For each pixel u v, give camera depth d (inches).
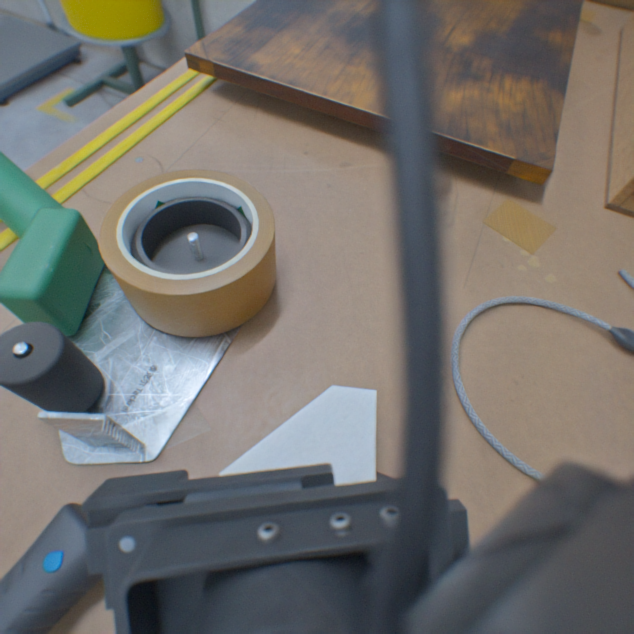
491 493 8.32
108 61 74.22
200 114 14.80
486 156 12.81
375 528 4.25
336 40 15.87
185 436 8.50
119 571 4.62
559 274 11.78
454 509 5.86
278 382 9.31
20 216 9.33
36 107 65.06
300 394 9.19
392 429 8.90
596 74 18.71
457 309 10.81
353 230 12.13
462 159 14.47
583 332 10.71
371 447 7.17
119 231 8.76
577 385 9.83
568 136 15.77
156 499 5.28
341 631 3.31
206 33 65.03
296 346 9.85
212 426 8.65
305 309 10.46
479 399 9.44
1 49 67.55
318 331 10.13
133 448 7.73
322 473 5.38
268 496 4.86
